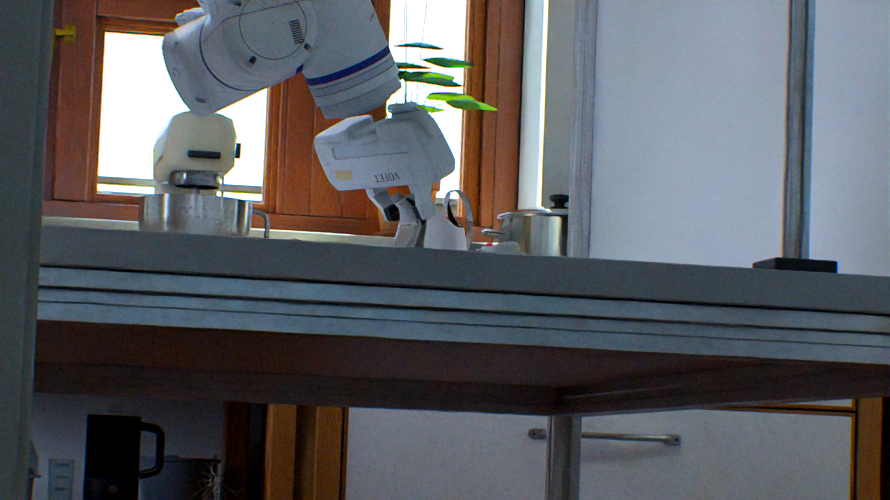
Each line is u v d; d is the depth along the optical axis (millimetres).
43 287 2120
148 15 5162
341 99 2787
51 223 4882
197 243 2133
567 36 5152
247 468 4939
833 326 2267
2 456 1593
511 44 5323
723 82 3557
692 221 3654
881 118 2993
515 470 4403
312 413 4473
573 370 3530
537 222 4836
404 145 2789
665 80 3818
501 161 5298
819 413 4531
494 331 2196
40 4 1623
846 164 3092
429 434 4375
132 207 5119
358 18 2773
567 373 3624
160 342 3230
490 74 5307
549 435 4127
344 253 2161
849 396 2967
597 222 4127
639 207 3908
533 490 4407
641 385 3659
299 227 5190
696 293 2230
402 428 4366
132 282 2128
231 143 4591
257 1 2582
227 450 4873
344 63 2773
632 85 3982
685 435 4474
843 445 4536
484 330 2194
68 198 5095
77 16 5129
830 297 2258
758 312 2252
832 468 4528
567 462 4110
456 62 5151
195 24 2739
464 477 4382
